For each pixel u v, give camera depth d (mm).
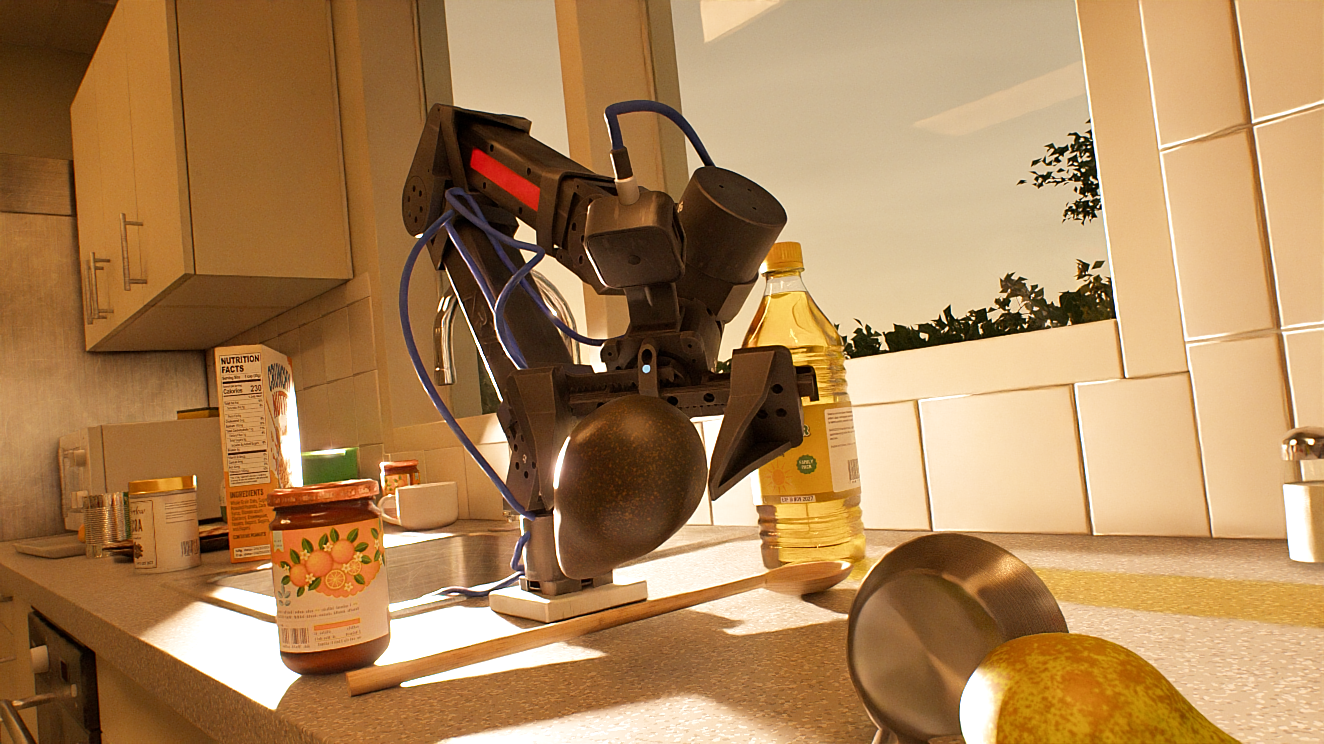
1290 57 630
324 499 539
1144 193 710
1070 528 763
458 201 702
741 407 433
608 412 389
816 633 520
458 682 493
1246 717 329
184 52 1727
